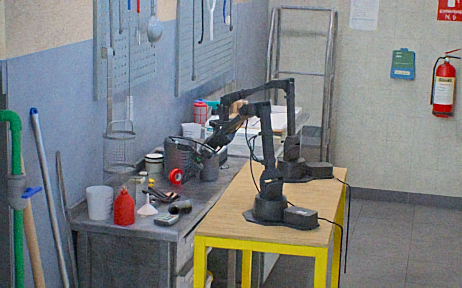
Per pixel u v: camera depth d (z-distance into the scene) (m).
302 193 3.579
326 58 6.064
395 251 5.620
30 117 2.862
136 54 3.760
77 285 3.197
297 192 3.591
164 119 4.291
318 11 6.524
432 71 6.420
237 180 3.741
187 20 4.462
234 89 5.338
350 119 6.644
